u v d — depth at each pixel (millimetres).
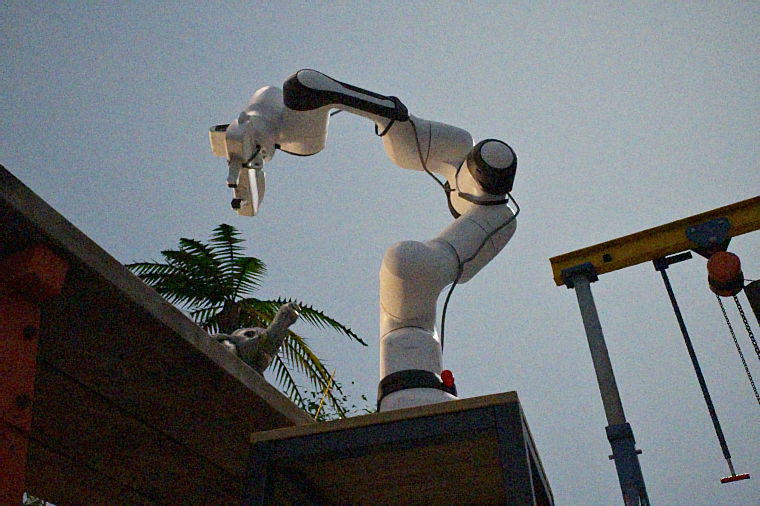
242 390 1088
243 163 1235
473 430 847
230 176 1219
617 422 3138
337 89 1327
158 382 1066
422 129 1393
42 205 807
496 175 1322
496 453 971
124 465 1311
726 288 3356
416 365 1098
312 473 1020
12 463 731
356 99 1330
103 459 1289
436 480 1046
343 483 1051
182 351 997
